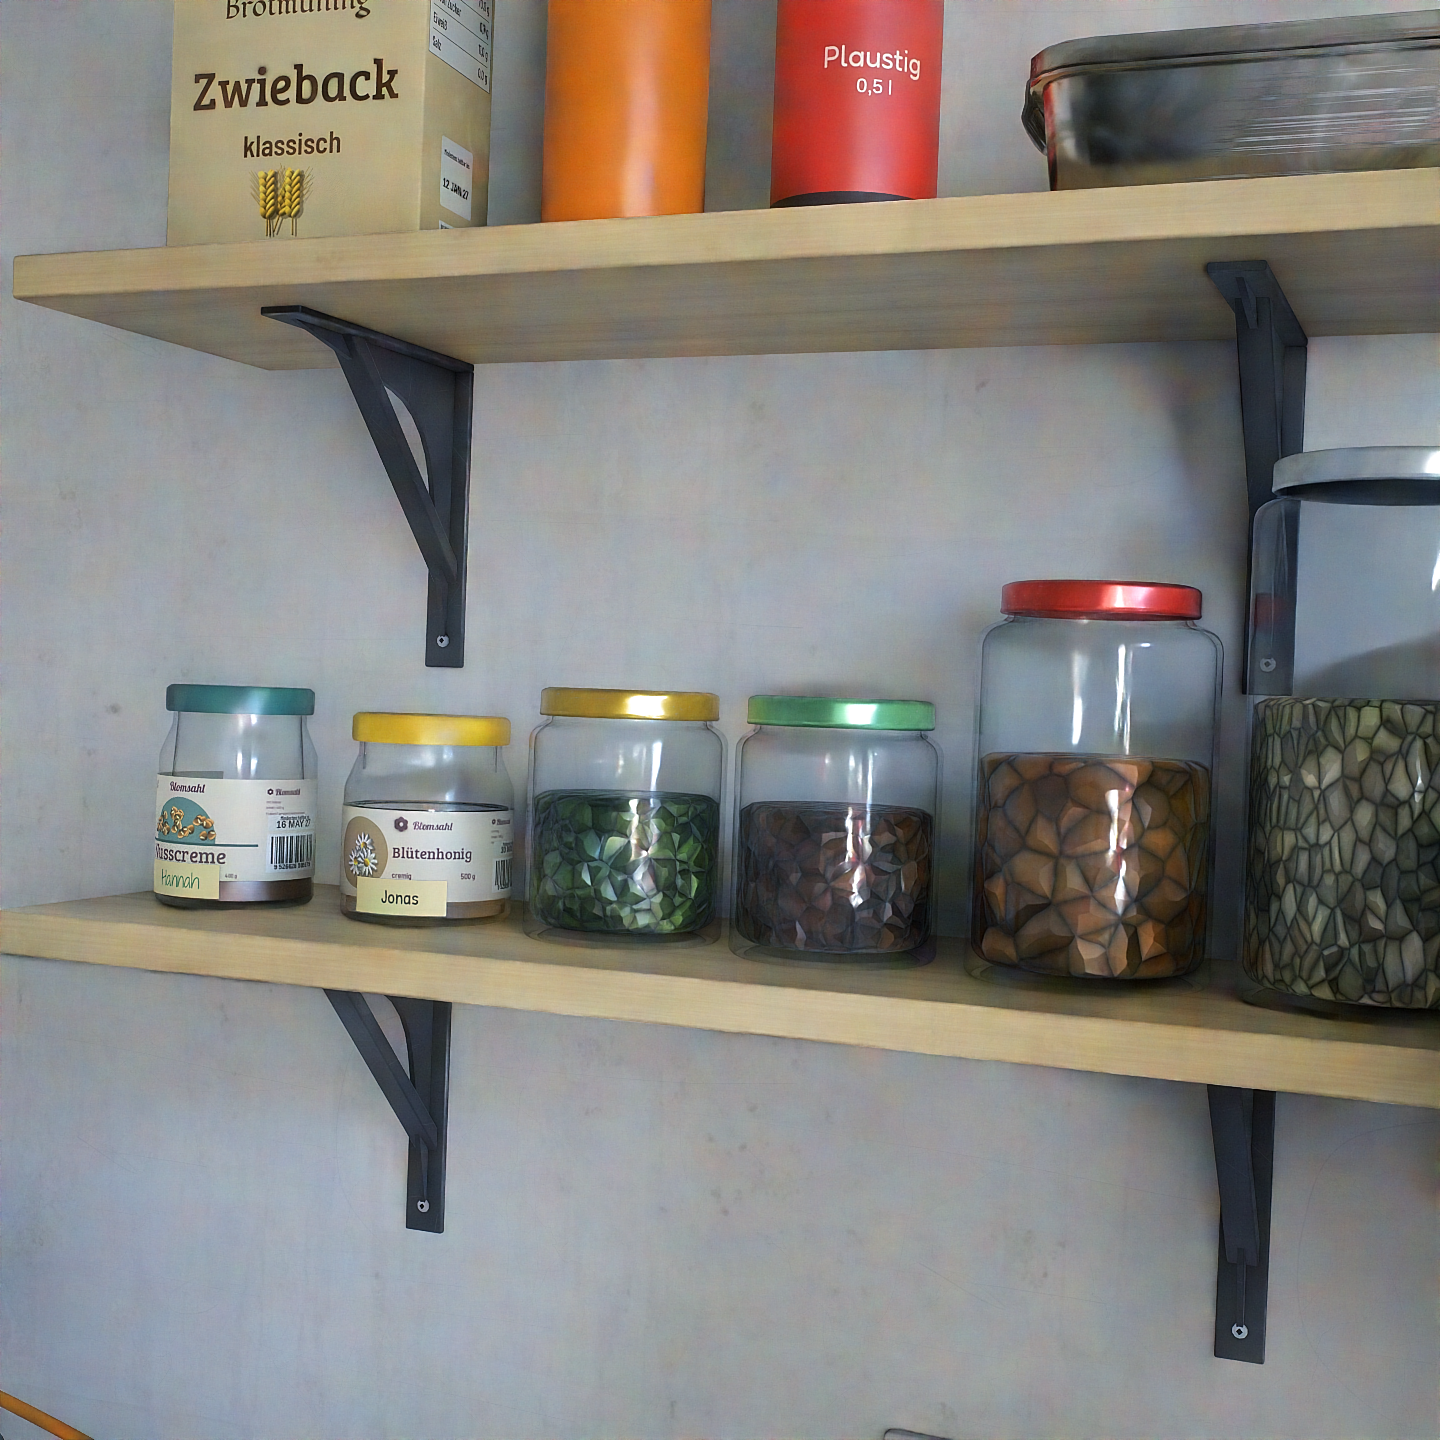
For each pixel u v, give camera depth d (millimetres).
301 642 1068
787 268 767
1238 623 880
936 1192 934
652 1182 989
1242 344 785
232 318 920
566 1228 1008
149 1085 1107
